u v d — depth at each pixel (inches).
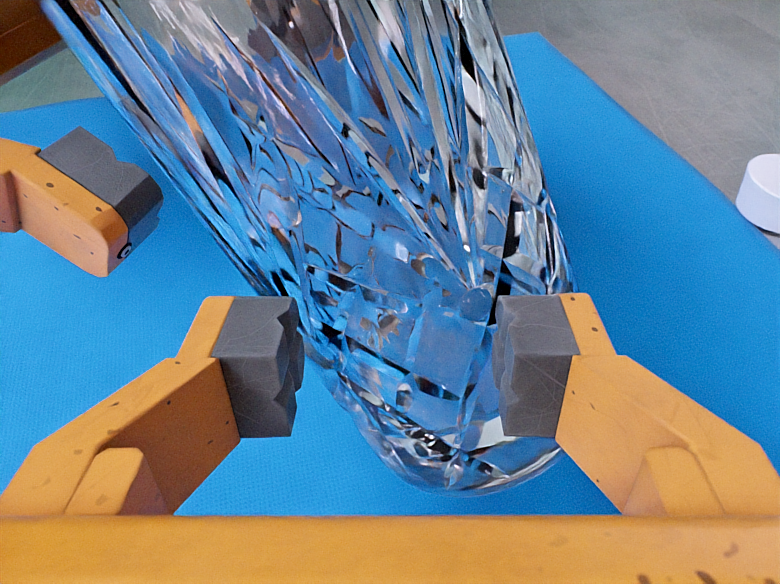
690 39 20.10
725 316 11.62
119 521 2.04
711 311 11.72
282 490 9.31
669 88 17.85
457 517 2.05
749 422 10.05
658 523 1.99
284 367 3.43
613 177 14.81
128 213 3.82
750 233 13.32
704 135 16.09
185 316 11.81
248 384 3.34
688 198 14.18
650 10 21.78
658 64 18.90
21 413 10.33
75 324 11.70
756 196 13.07
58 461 2.57
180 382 3.02
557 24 21.04
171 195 14.41
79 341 11.41
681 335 11.29
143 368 10.95
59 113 17.17
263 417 3.51
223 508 9.11
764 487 2.40
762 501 2.35
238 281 12.46
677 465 2.50
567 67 18.80
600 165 15.16
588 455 3.31
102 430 2.72
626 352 11.00
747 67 18.70
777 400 10.32
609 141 15.90
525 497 9.20
